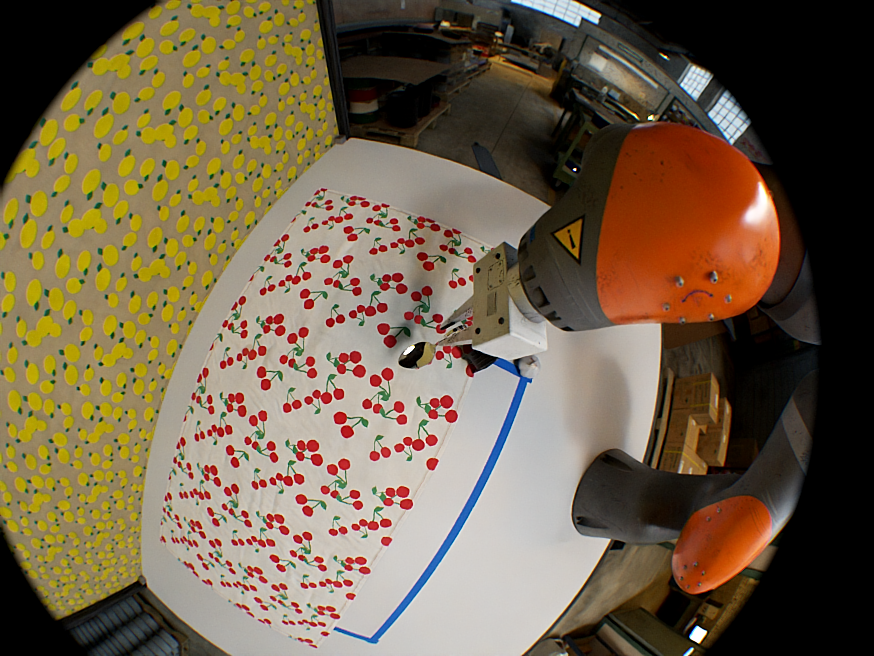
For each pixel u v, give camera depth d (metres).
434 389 0.460
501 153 1.704
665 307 0.074
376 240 0.523
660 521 0.191
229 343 0.478
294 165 0.530
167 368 0.446
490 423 0.448
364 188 0.560
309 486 0.423
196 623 0.295
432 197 0.553
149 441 0.420
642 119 1.354
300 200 0.556
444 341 0.331
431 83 1.737
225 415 0.448
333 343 0.477
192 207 0.331
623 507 0.278
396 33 1.048
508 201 0.558
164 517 0.385
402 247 0.519
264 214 0.548
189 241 0.371
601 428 0.439
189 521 0.391
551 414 0.449
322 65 0.312
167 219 0.289
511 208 0.552
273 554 0.388
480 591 0.370
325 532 0.404
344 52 1.753
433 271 0.507
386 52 1.378
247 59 0.164
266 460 0.432
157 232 0.282
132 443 0.358
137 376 0.353
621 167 0.061
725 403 0.684
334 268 0.509
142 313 0.325
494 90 2.188
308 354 0.473
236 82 0.198
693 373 1.283
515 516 0.408
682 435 0.889
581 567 0.364
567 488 0.415
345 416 0.450
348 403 0.455
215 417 0.446
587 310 0.126
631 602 0.798
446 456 0.437
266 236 0.533
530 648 0.300
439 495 0.422
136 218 0.220
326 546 0.397
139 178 0.179
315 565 0.386
